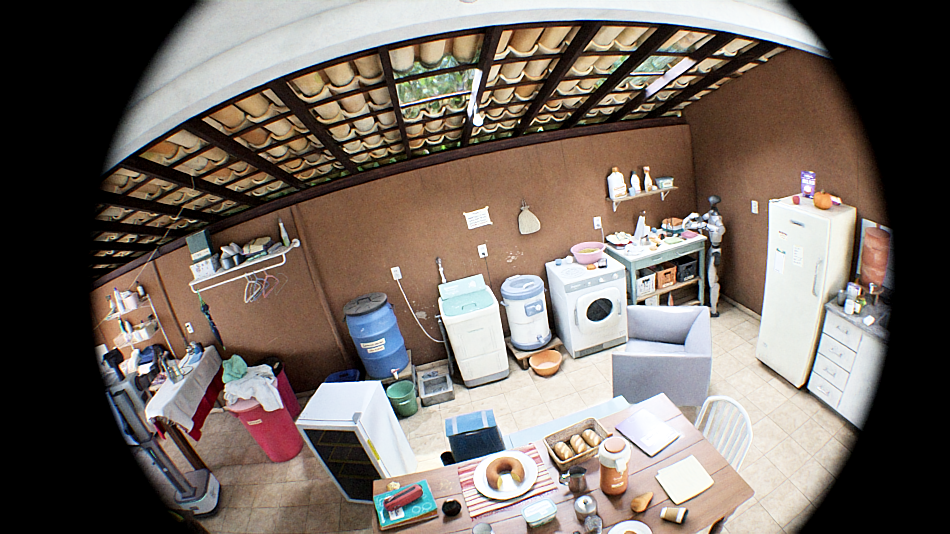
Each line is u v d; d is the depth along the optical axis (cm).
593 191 376.4
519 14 102.3
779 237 227.6
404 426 318.3
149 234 245.9
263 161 230.5
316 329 361.8
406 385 342.2
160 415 220.8
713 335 342.0
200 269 292.5
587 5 100.1
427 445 291.5
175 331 324.3
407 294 370.6
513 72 225.9
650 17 112.4
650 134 368.9
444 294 361.5
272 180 289.0
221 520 208.0
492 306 329.0
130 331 299.1
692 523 111.0
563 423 228.2
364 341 325.8
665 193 394.4
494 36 155.3
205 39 65.8
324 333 364.9
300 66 99.6
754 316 344.6
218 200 278.9
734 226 350.8
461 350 336.8
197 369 291.1
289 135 217.4
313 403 226.7
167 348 326.8
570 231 385.0
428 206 348.2
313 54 92.6
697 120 357.0
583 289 340.2
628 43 203.4
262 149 218.3
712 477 128.4
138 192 188.1
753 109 269.9
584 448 162.6
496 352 345.1
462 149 343.8
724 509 110.7
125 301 291.9
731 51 217.8
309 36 87.4
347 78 177.6
